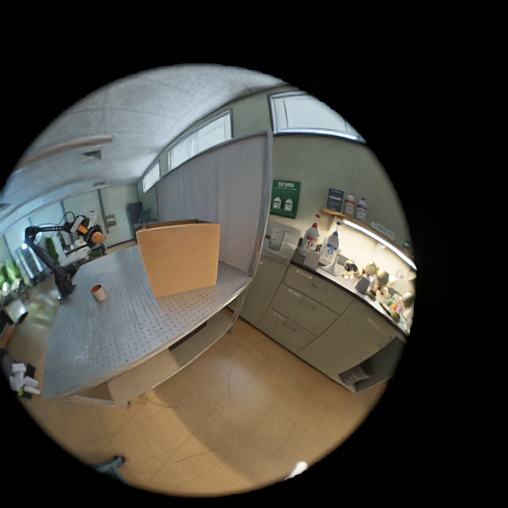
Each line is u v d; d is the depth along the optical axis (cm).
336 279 36.6
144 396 56.0
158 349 34.4
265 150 27.7
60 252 265.8
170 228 38.1
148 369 60.7
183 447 24.7
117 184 310.1
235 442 26.2
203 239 45.0
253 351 89.8
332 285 37.8
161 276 48.0
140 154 154.9
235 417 43.6
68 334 29.2
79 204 249.8
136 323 40.9
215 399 57.7
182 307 49.1
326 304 42.8
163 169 196.7
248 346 95.0
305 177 50.4
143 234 35.8
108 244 427.3
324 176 36.0
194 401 56.8
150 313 45.8
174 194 98.2
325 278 39.7
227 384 67.3
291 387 52.3
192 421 43.1
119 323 39.9
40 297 130.0
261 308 88.4
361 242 32.4
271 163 28.9
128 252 118.5
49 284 185.0
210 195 68.0
